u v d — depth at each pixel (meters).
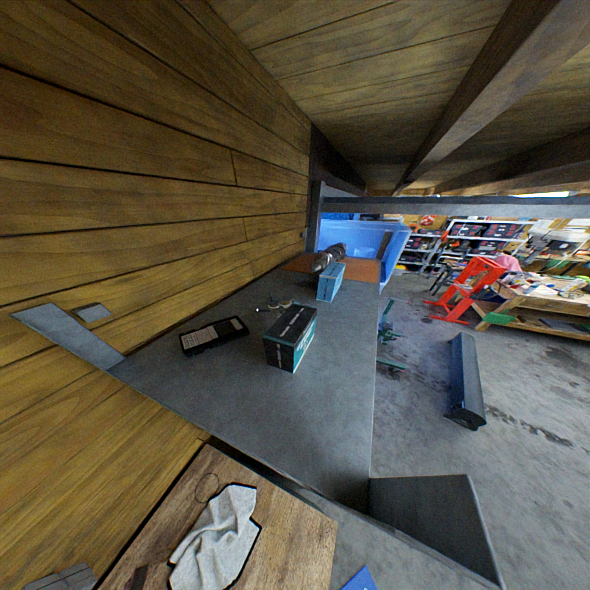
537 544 0.886
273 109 0.494
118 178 0.257
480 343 2.176
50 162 0.205
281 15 0.308
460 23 0.319
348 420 0.231
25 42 0.171
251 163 0.481
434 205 0.806
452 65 0.415
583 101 0.553
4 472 0.244
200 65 0.306
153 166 0.290
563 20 0.171
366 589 0.771
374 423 1.371
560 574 0.815
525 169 1.006
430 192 3.094
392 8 0.295
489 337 2.276
